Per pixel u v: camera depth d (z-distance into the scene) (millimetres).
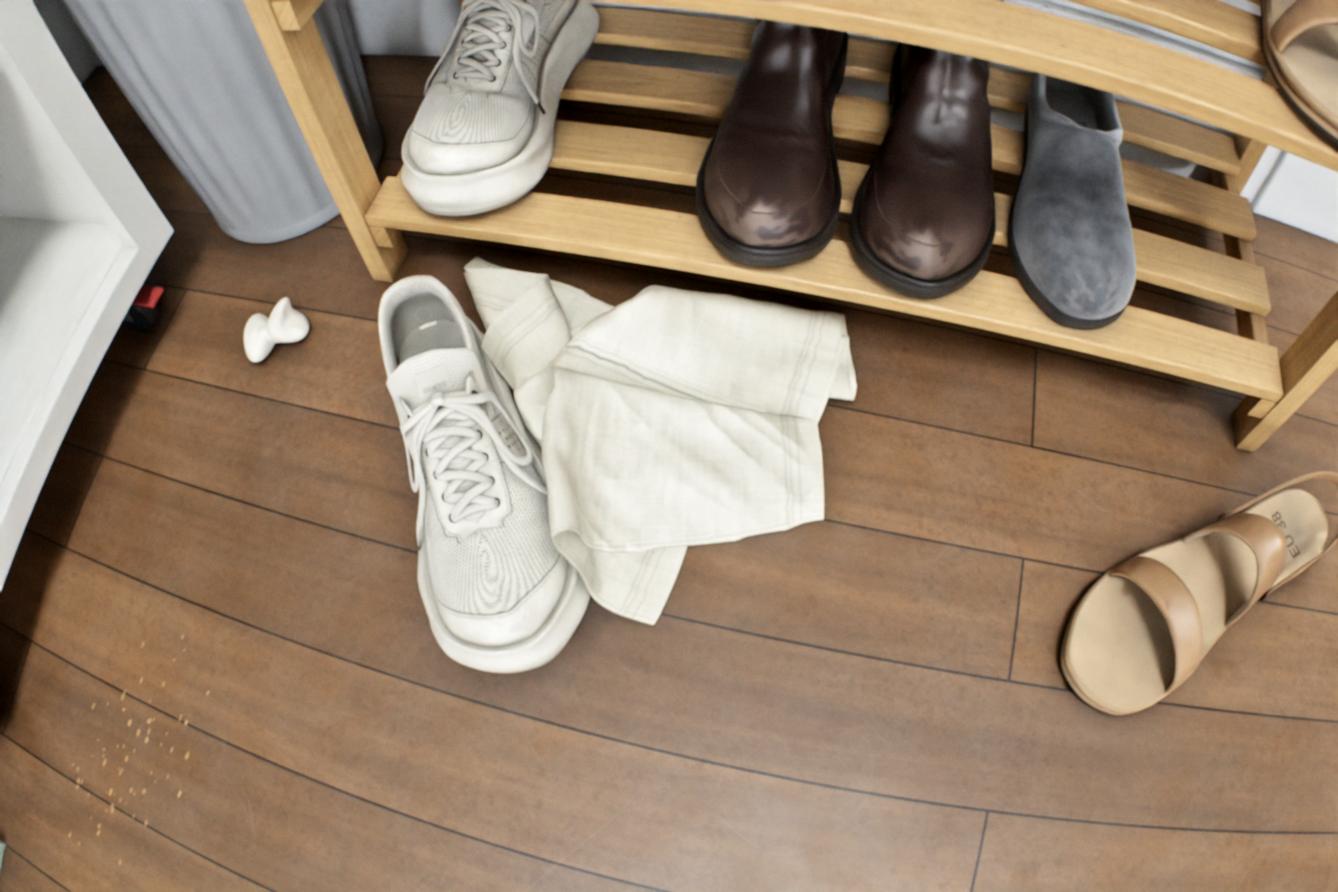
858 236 540
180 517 579
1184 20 370
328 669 527
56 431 519
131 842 467
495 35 558
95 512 583
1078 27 361
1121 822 458
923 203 516
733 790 487
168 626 541
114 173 525
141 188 559
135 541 571
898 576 543
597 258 666
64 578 558
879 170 540
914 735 496
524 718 511
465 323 544
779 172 532
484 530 503
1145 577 487
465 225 584
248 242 695
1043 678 506
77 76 844
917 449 582
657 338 594
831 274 552
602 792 489
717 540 557
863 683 513
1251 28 371
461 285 660
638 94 638
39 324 547
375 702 517
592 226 578
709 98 633
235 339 650
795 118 543
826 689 512
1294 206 649
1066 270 504
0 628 538
